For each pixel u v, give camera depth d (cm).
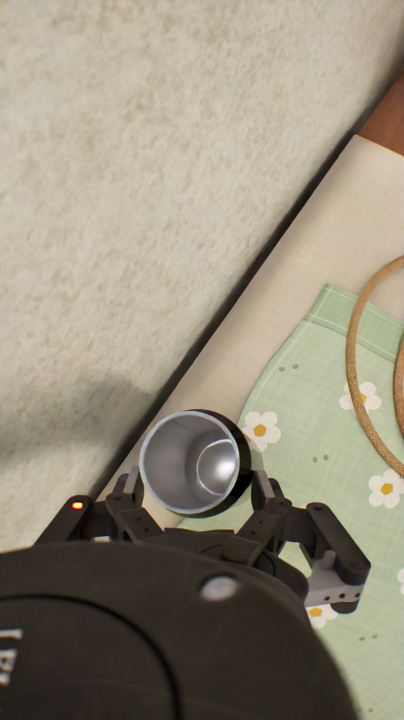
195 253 27.4
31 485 25.3
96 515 17.9
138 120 15.7
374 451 30.0
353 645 25.5
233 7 14.9
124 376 28.7
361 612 26.3
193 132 19.3
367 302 33.2
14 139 11.4
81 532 17.8
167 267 25.3
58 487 29.1
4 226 13.3
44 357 19.8
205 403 34.2
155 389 35.1
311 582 13.5
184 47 14.6
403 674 23.5
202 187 23.3
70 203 15.5
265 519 16.3
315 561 14.9
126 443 36.3
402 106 40.5
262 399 33.1
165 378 35.7
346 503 29.4
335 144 39.7
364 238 35.4
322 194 37.9
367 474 29.6
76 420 26.1
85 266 18.7
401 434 29.9
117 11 10.8
